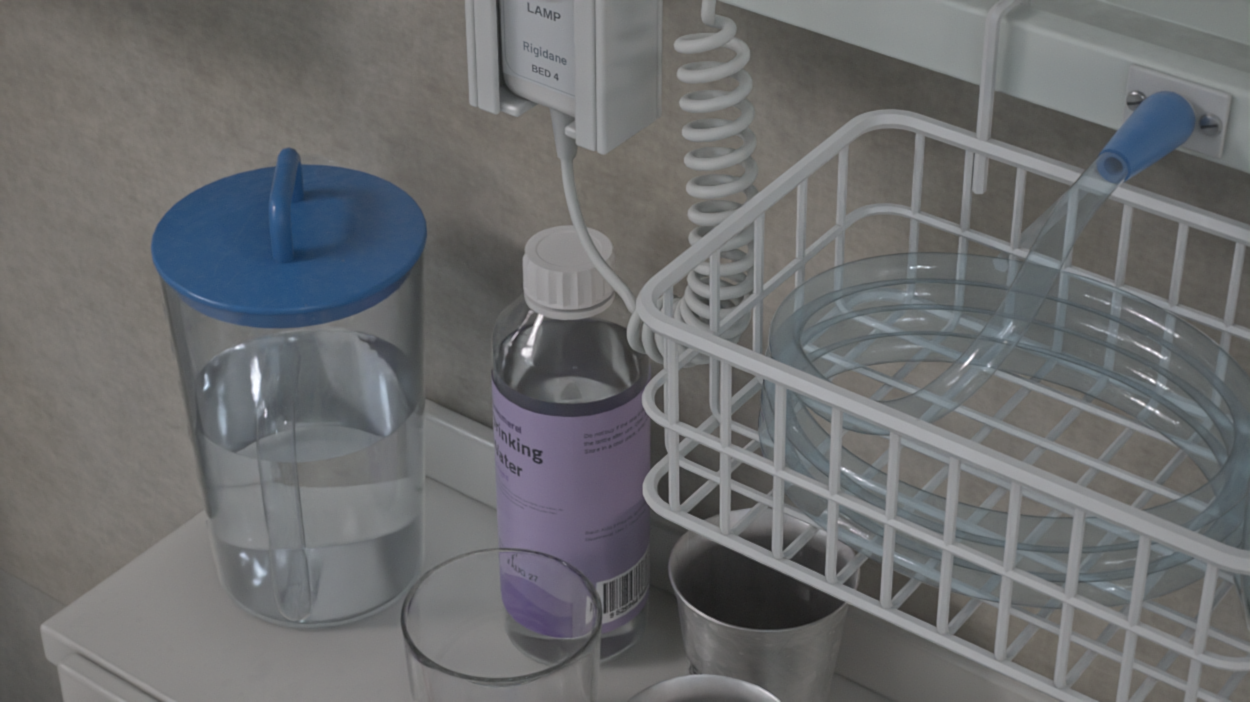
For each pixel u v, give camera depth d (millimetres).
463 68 1017
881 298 787
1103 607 611
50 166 1248
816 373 974
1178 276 712
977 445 610
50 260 1291
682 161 964
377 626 1062
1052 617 957
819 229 935
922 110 876
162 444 1310
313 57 1075
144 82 1162
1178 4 731
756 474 1025
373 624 1063
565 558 999
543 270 937
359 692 1026
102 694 1029
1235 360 843
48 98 1219
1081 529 600
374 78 1056
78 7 1166
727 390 656
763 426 1008
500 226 1051
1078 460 713
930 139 880
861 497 992
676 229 984
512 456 981
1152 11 738
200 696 1024
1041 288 881
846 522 1005
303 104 1095
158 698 1026
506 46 808
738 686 913
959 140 735
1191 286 840
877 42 746
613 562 1006
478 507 1132
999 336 766
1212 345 846
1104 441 897
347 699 1023
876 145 897
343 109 1079
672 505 695
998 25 708
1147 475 892
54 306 1311
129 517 1369
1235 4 719
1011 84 722
